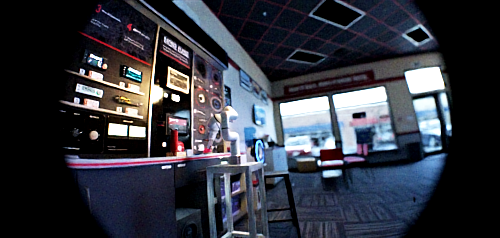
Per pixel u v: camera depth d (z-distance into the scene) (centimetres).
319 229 168.2
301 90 678.8
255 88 519.7
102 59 107.3
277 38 440.2
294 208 158.5
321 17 369.0
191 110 193.9
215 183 175.3
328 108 637.4
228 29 392.0
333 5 333.5
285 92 701.1
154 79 152.3
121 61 123.2
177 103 176.0
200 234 143.2
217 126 168.9
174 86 168.6
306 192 323.0
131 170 90.3
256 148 263.6
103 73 109.0
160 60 161.6
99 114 103.3
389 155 531.8
